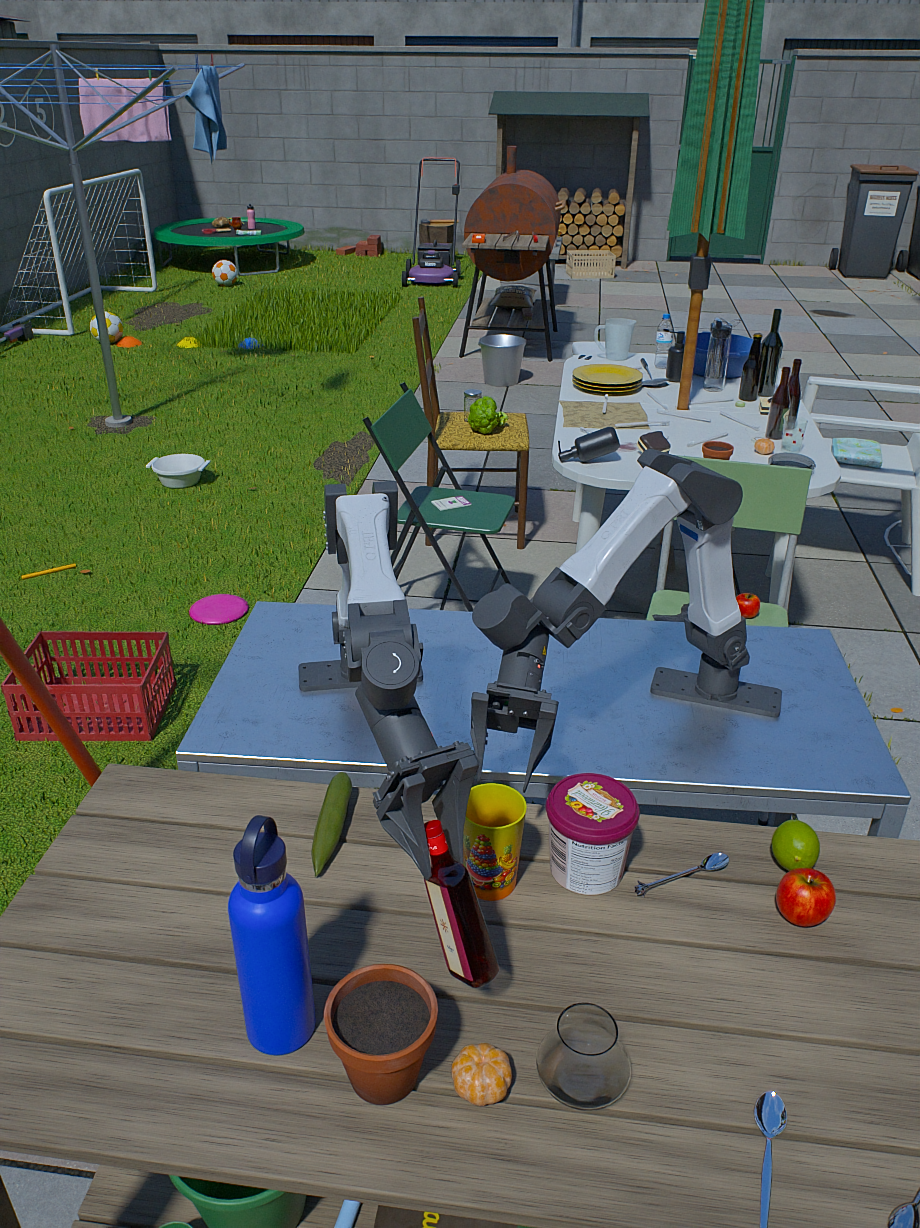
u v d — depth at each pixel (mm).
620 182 9377
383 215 9817
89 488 4501
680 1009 1058
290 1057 1003
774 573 2961
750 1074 991
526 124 9238
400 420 3138
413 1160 911
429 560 3884
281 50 9184
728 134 2854
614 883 1204
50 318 7340
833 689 1557
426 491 3356
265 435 5148
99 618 3465
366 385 5945
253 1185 906
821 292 8440
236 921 917
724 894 1204
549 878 1225
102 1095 965
